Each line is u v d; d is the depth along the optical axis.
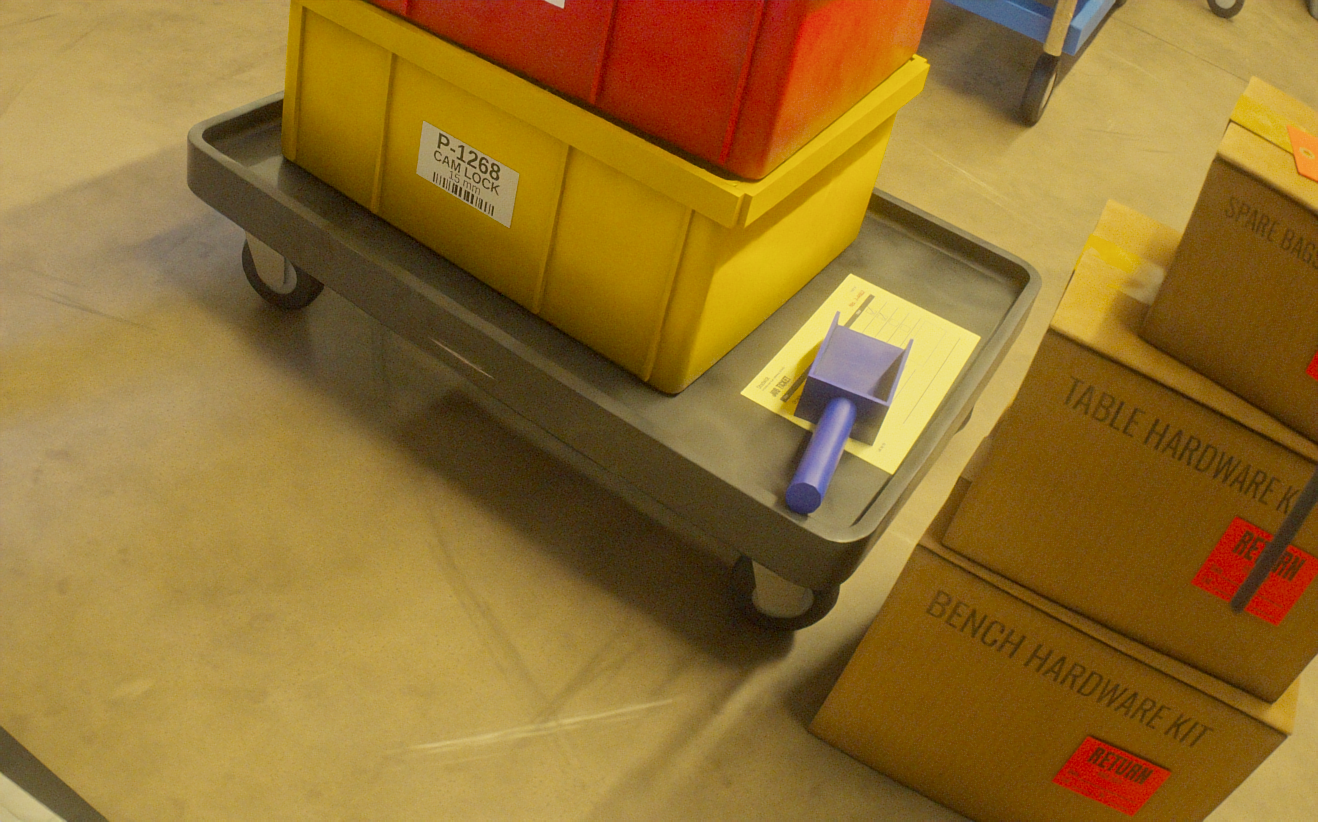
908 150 1.446
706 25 0.715
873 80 0.843
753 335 0.870
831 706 0.683
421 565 0.828
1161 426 0.499
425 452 0.932
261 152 1.036
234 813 0.631
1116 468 0.521
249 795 0.645
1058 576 0.555
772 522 0.688
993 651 0.588
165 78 1.431
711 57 0.719
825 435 0.723
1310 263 0.437
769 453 0.758
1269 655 0.456
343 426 0.950
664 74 0.745
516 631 0.780
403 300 0.868
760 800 0.653
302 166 1.014
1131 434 0.512
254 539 0.836
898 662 0.639
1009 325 0.863
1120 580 0.527
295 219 0.929
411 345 1.048
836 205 0.901
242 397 0.968
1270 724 0.447
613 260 0.804
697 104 0.734
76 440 0.902
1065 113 1.588
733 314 0.816
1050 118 1.568
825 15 0.704
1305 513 0.184
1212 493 0.480
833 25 0.723
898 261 0.970
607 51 0.769
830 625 0.789
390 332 1.061
